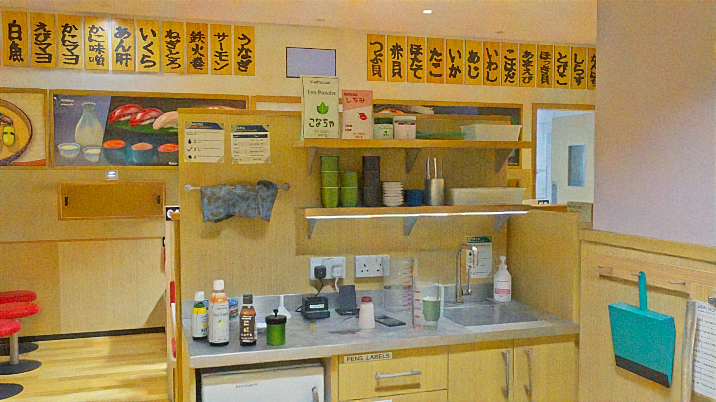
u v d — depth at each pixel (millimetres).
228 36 5931
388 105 6430
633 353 2147
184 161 2480
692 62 1976
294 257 2628
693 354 1903
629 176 2245
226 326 2119
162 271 5869
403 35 6452
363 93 2573
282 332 2132
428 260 2804
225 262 2547
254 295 2588
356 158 2684
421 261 2795
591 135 7760
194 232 2506
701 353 1876
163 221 5866
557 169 8419
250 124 2548
